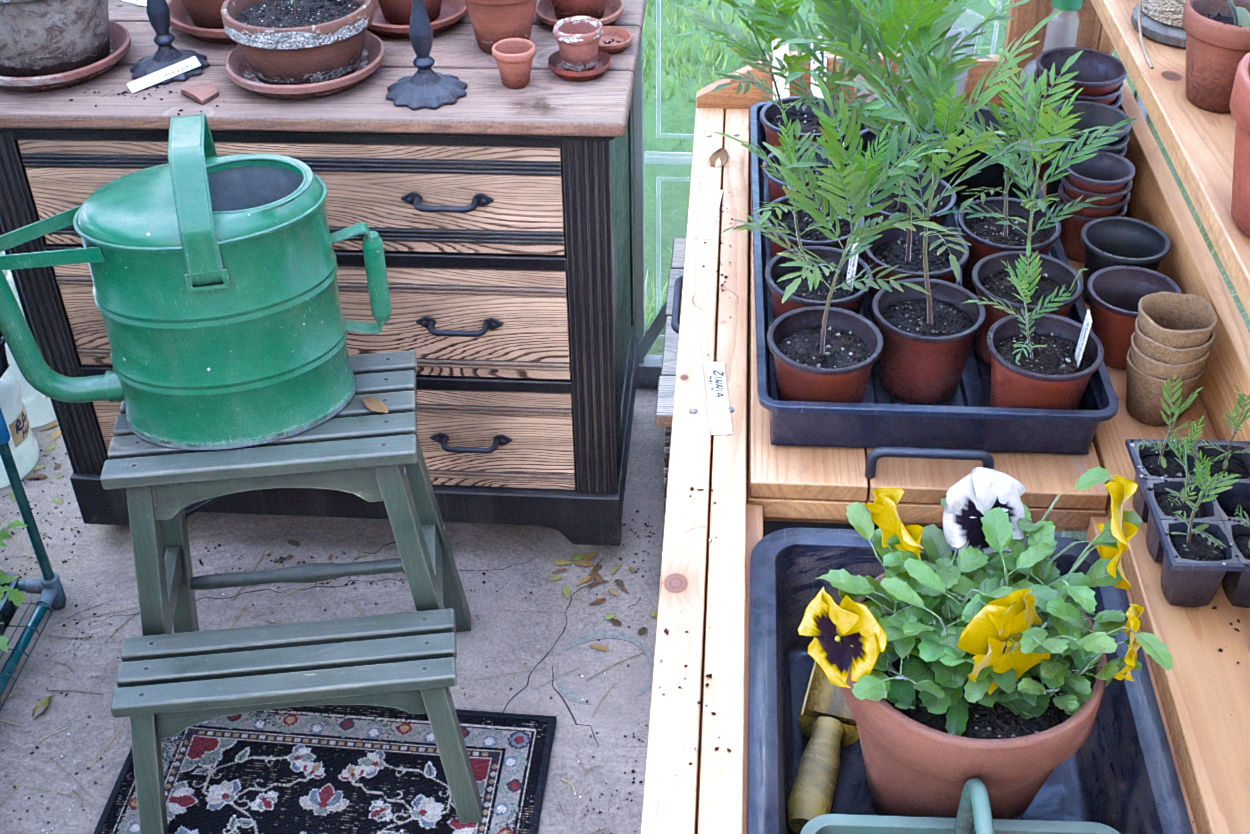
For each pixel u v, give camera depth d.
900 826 0.905
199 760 1.956
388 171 1.878
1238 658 0.961
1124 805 0.941
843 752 1.056
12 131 1.880
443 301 1.998
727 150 1.563
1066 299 1.200
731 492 1.108
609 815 1.883
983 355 1.230
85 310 2.053
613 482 2.169
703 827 0.862
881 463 1.133
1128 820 0.931
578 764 1.951
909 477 1.119
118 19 2.095
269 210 1.573
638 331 2.571
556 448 2.143
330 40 1.810
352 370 1.841
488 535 2.322
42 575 2.170
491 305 1.996
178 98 1.869
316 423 1.738
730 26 1.309
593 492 2.180
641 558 2.274
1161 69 1.040
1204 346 1.109
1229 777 0.882
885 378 1.191
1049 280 1.224
